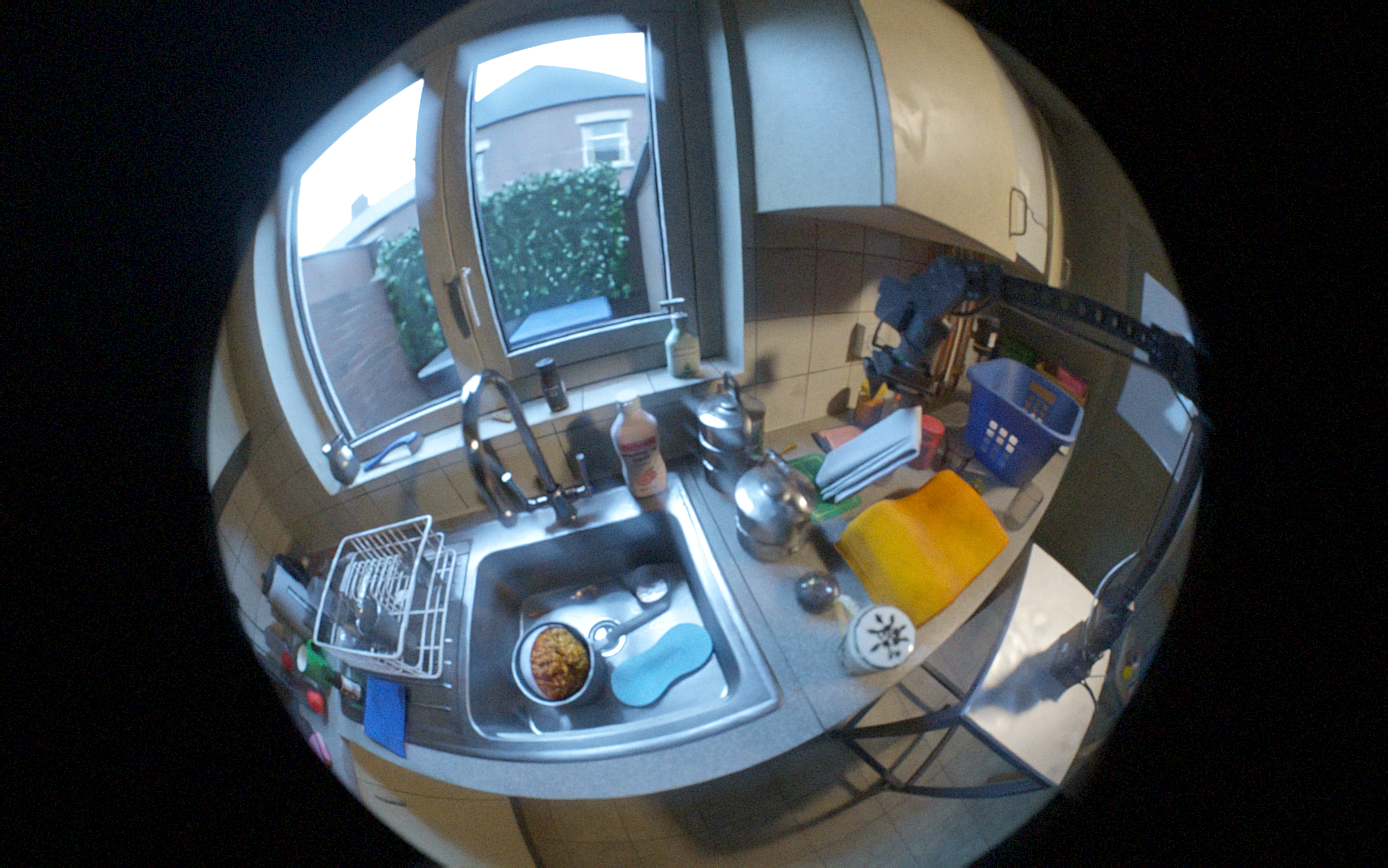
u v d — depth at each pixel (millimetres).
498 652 406
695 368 643
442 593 413
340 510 410
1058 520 889
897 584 360
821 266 567
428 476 506
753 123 339
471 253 414
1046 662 185
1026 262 417
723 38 207
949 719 231
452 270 410
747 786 606
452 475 531
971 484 537
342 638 199
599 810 490
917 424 408
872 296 652
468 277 434
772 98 268
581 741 248
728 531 538
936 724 256
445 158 261
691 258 591
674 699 425
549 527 556
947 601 306
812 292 597
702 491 623
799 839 362
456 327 478
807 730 257
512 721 315
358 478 430
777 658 348
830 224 513
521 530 548
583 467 525
